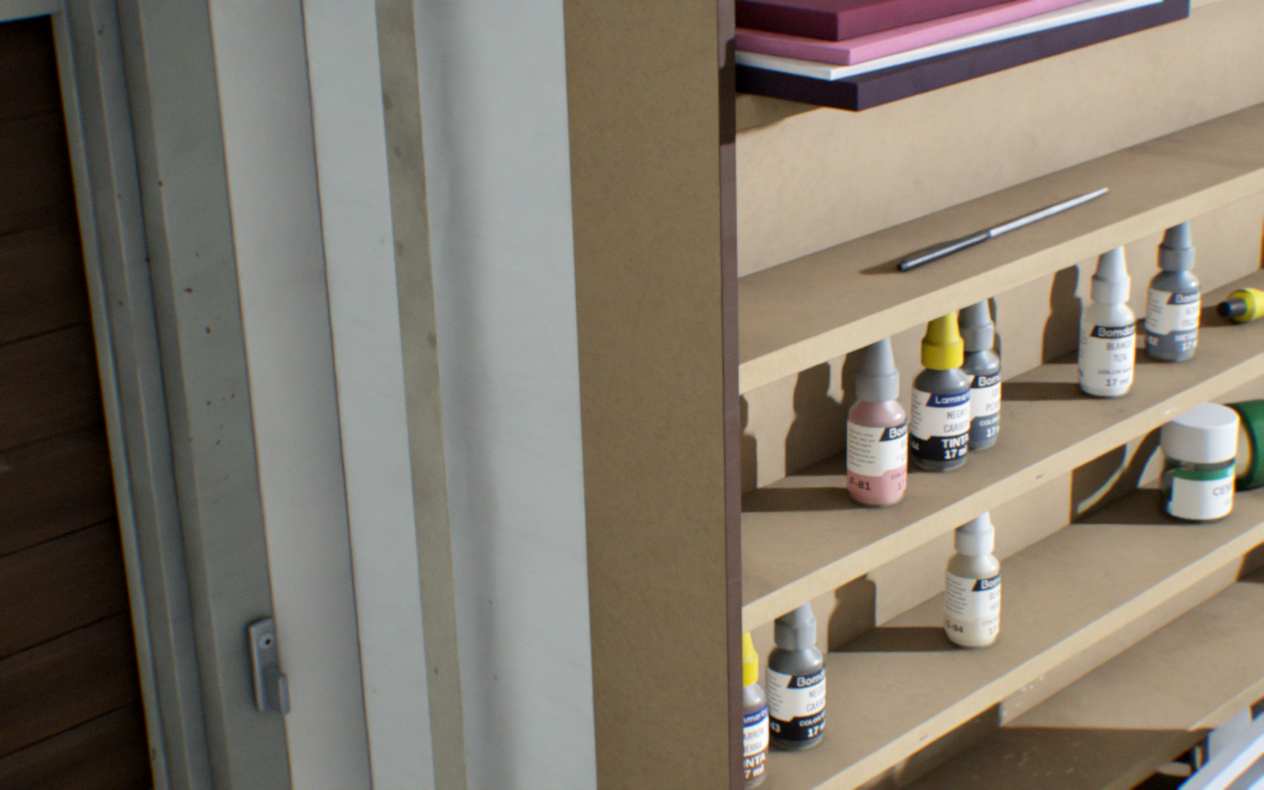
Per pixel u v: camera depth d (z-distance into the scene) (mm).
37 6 826
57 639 932
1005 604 990
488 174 809
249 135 864
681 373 750
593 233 764
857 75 686
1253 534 1066
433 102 822
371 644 972
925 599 997
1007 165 958
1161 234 1072
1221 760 928
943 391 880
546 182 785
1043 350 1018
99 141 841
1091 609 982
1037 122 967
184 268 856
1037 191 953
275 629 940
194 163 847
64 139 871
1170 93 1044
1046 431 935
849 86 676
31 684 924
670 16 703
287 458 920
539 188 789
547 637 867
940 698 905
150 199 848
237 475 901
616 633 821
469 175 818
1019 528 1042
